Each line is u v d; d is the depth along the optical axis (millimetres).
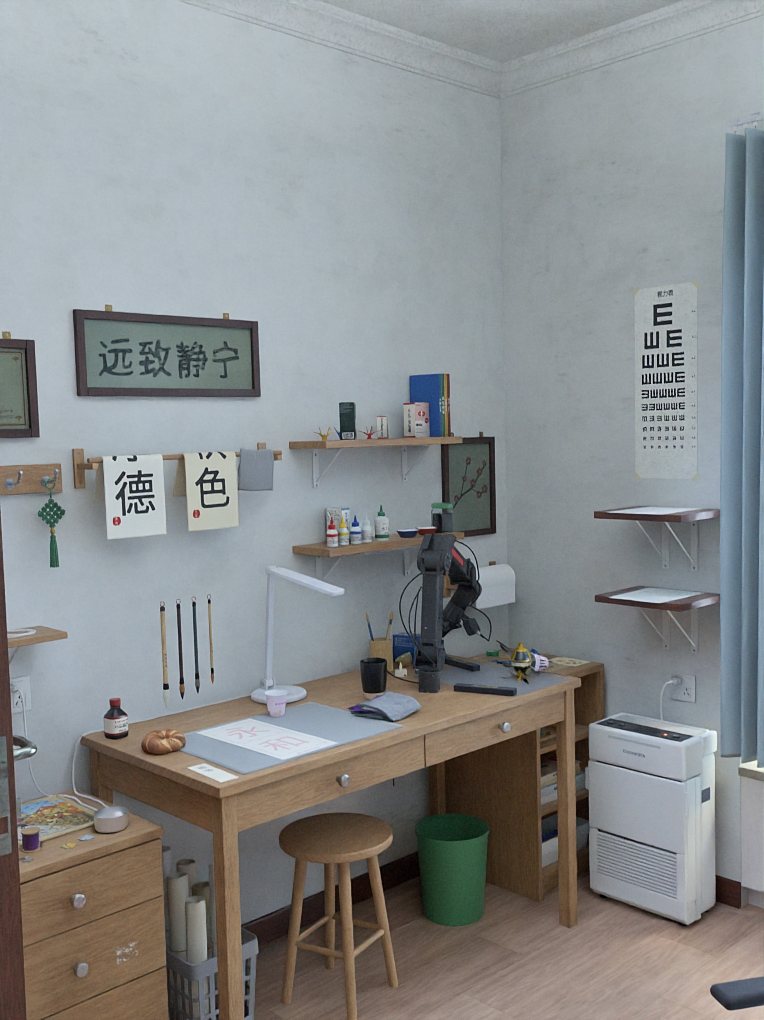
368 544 3166
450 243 3602
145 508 2722
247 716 2834
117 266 2742
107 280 2724
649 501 3436
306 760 2441
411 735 2671
